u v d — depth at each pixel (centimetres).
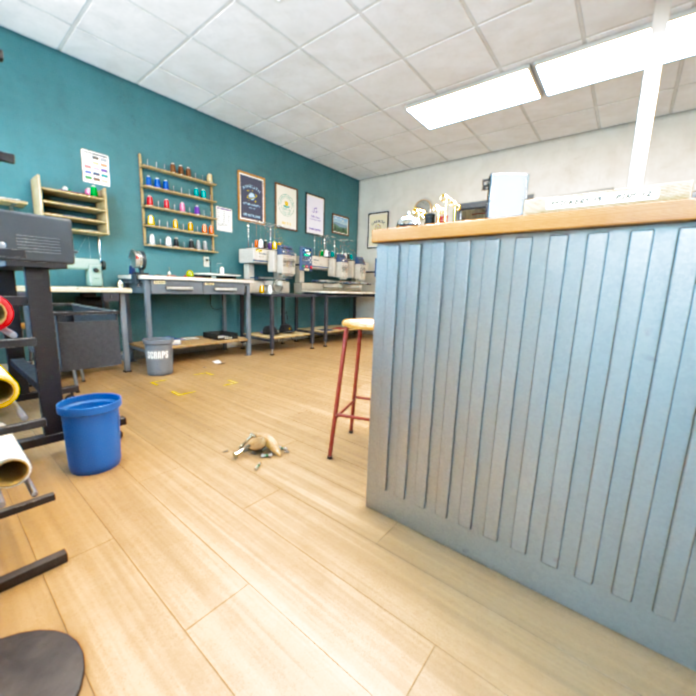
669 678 73.8
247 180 446.4
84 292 307.2
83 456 143.0
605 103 347.3
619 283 76.4
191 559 102.7
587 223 76.4
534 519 93.2
